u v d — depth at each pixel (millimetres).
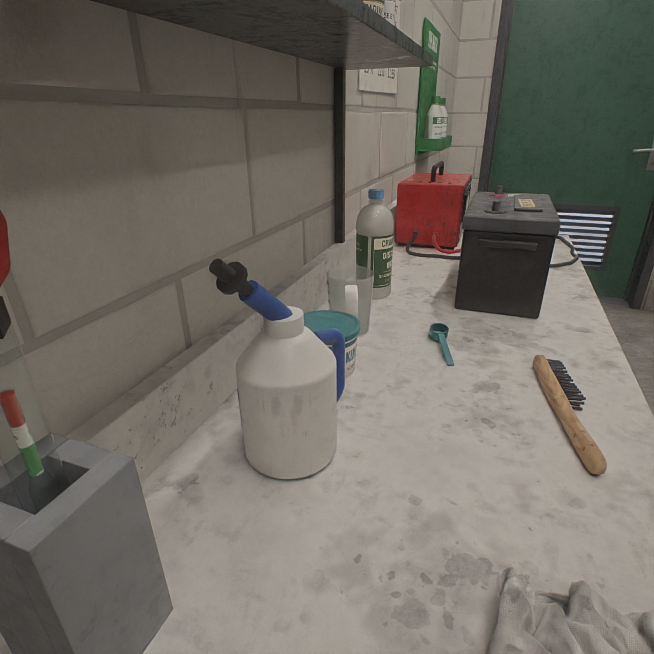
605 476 517
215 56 577
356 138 1157
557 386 642
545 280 880
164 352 564
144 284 514
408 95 1651
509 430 594
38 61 366
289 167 820
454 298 1028
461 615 374
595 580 401
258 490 503
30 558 244
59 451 314
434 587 397
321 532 451
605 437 579
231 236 670
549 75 2804
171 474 527
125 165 464
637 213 2941
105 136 436
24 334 389
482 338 841
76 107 403
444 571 411
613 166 2881
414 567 415
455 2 2378
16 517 262
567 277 1153
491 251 892
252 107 678
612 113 2771
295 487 506
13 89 352
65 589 268
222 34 561
